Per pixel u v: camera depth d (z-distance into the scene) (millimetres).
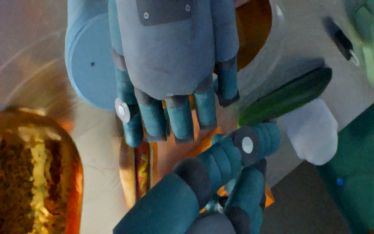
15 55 339
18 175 319
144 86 195
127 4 169
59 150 360
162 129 238
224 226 137
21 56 342
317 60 542
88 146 468
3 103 371
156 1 164
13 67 347
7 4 304
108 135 469
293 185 2150
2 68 343
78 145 459
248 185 162
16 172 319
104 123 451
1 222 300
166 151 547
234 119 561
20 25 321
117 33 190
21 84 364
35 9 317
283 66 518
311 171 2103
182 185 136
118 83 222
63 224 334
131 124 239
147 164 468
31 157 332
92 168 503
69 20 263
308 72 554
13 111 376
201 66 189
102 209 587
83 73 259
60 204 338
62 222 333
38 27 329
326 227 1960
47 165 341
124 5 170
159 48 178
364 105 711
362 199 1628
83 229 607
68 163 367
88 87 269
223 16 180
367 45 520
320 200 2022
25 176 322
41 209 319
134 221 125
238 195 155
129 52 184
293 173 2171
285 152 714
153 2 164
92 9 236
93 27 236
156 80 190
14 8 309
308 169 2118
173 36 175
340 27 509
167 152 550
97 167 506
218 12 179
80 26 234
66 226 338
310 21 474
